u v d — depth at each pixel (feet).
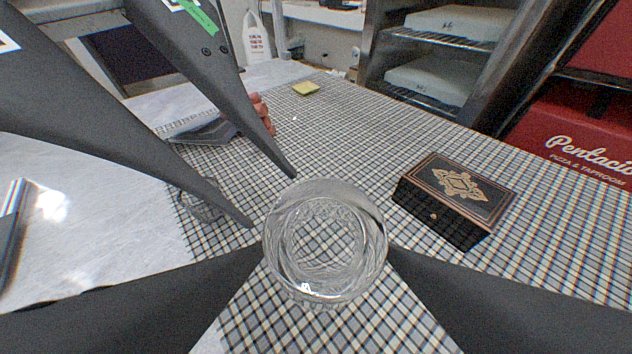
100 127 0.260
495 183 1.129
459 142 1.794
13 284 1.092
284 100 2.480
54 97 0.241
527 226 1.216
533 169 1.537
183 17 0.348
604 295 0.959
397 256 0.300
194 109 2.407
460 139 1.823
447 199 1.065
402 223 1.260
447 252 1.125
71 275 1.114
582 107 2.413
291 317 0.942
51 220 1.373
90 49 5.222
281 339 0.888
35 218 1.389
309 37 7.224
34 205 1.469
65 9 0.289
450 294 0.176
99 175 1.666
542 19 1.703
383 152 1.736
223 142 1.849
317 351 0.856
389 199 1.391
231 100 0.372
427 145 1.781
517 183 1.448
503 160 1.616
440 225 1.150
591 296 0.958
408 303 0.964
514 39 1.818
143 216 1.369
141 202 1.453
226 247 1.192
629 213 1.252
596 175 2.268
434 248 1.144
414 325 0.905
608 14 1.775
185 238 1.241
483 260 1.089
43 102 0.235
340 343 0.871
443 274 0.193
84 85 0.259
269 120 1.804
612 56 1.853
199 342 0.893
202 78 0.363
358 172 1.581
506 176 1.498
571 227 1.202
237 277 0.255
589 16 1.894
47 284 1.086
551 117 2.333
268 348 0.868
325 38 6.655
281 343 0.878
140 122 0.289
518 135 2.640
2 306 1.020
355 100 2.414
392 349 0.852
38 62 0.239
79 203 1.467
